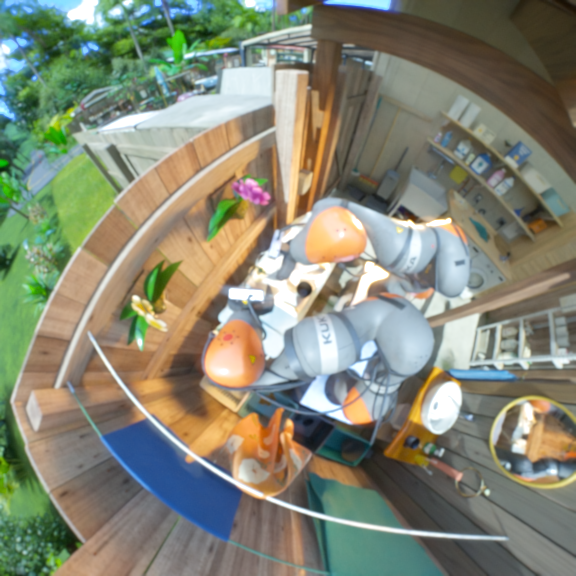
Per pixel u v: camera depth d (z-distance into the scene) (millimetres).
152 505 212
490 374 619
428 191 1635
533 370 692
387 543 212
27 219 2941
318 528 298
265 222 1092
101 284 357
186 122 518
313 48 2232
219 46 7775
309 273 1048
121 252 388
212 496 298
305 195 1251
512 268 1100
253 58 5942
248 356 350
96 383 441
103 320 389
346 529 288
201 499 267
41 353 208
